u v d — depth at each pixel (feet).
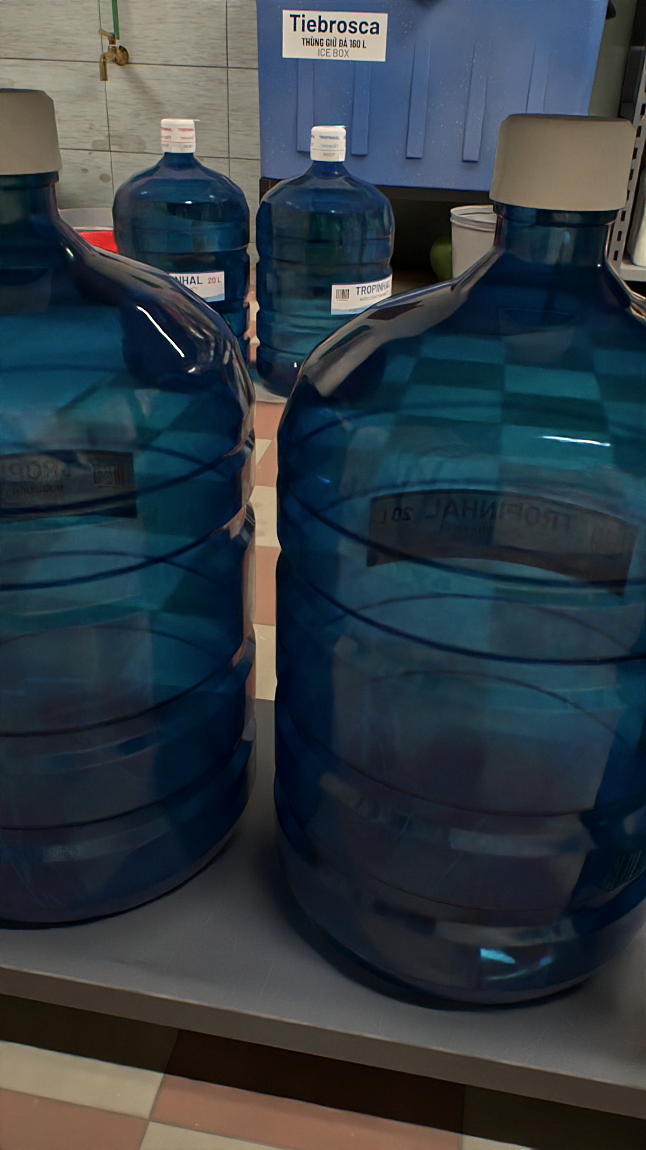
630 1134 1.990
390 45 7.471
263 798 2.373
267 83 7.782
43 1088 2.034
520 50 7.325
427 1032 1.821
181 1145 1.938
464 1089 2.070
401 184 7.993
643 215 8.197
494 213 7.934
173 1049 2.129
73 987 1.910
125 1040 2.138
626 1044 1.813
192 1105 2.013
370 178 8.014
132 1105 2.008
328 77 7.672
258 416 5.782
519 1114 2.020
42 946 1.964
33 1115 1.982
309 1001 1.872
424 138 7.775
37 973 1.911
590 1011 1.873
